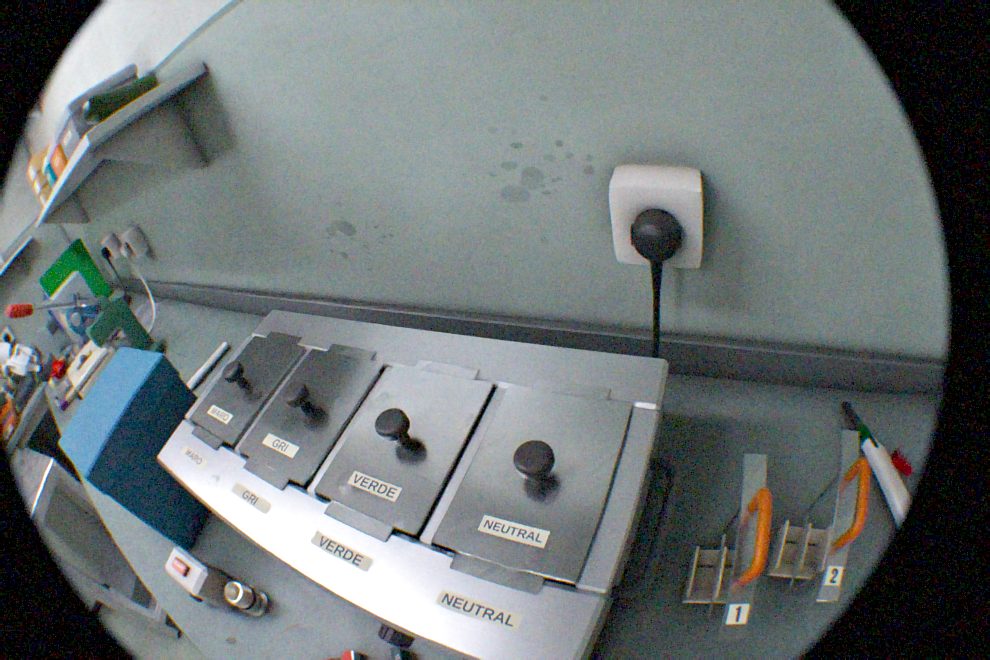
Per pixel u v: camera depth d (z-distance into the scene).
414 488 0.298
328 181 0.547
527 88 0.362
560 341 0.558
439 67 0.378
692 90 0.296
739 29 0.235
